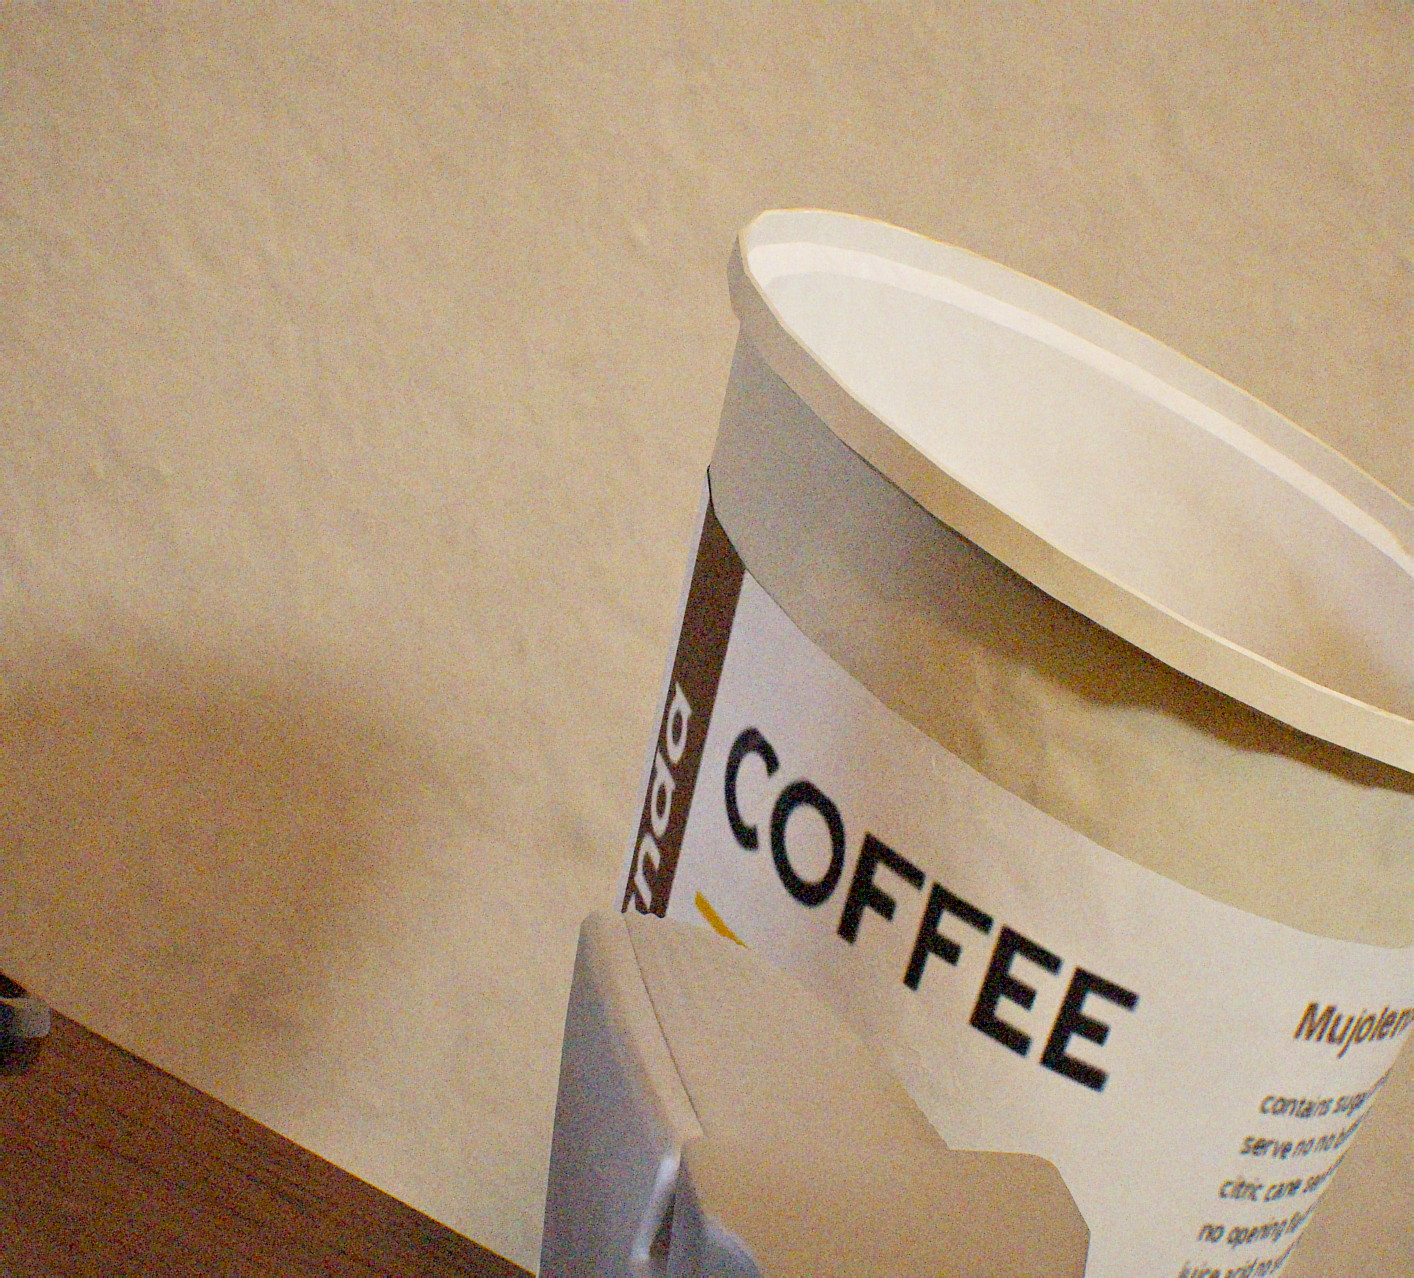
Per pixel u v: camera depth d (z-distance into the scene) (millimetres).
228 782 451
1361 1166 444
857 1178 122
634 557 438
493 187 430
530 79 427
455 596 442
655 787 327
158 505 444
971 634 294
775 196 427
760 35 423
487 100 428
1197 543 368
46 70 434
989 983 300
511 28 426
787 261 342
